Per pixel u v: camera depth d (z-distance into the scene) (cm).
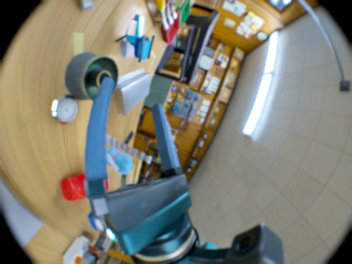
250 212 74.0
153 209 5.2
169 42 28.7
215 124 267.2
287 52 57.6
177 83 237.0
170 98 232.9
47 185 5.8
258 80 133.1
